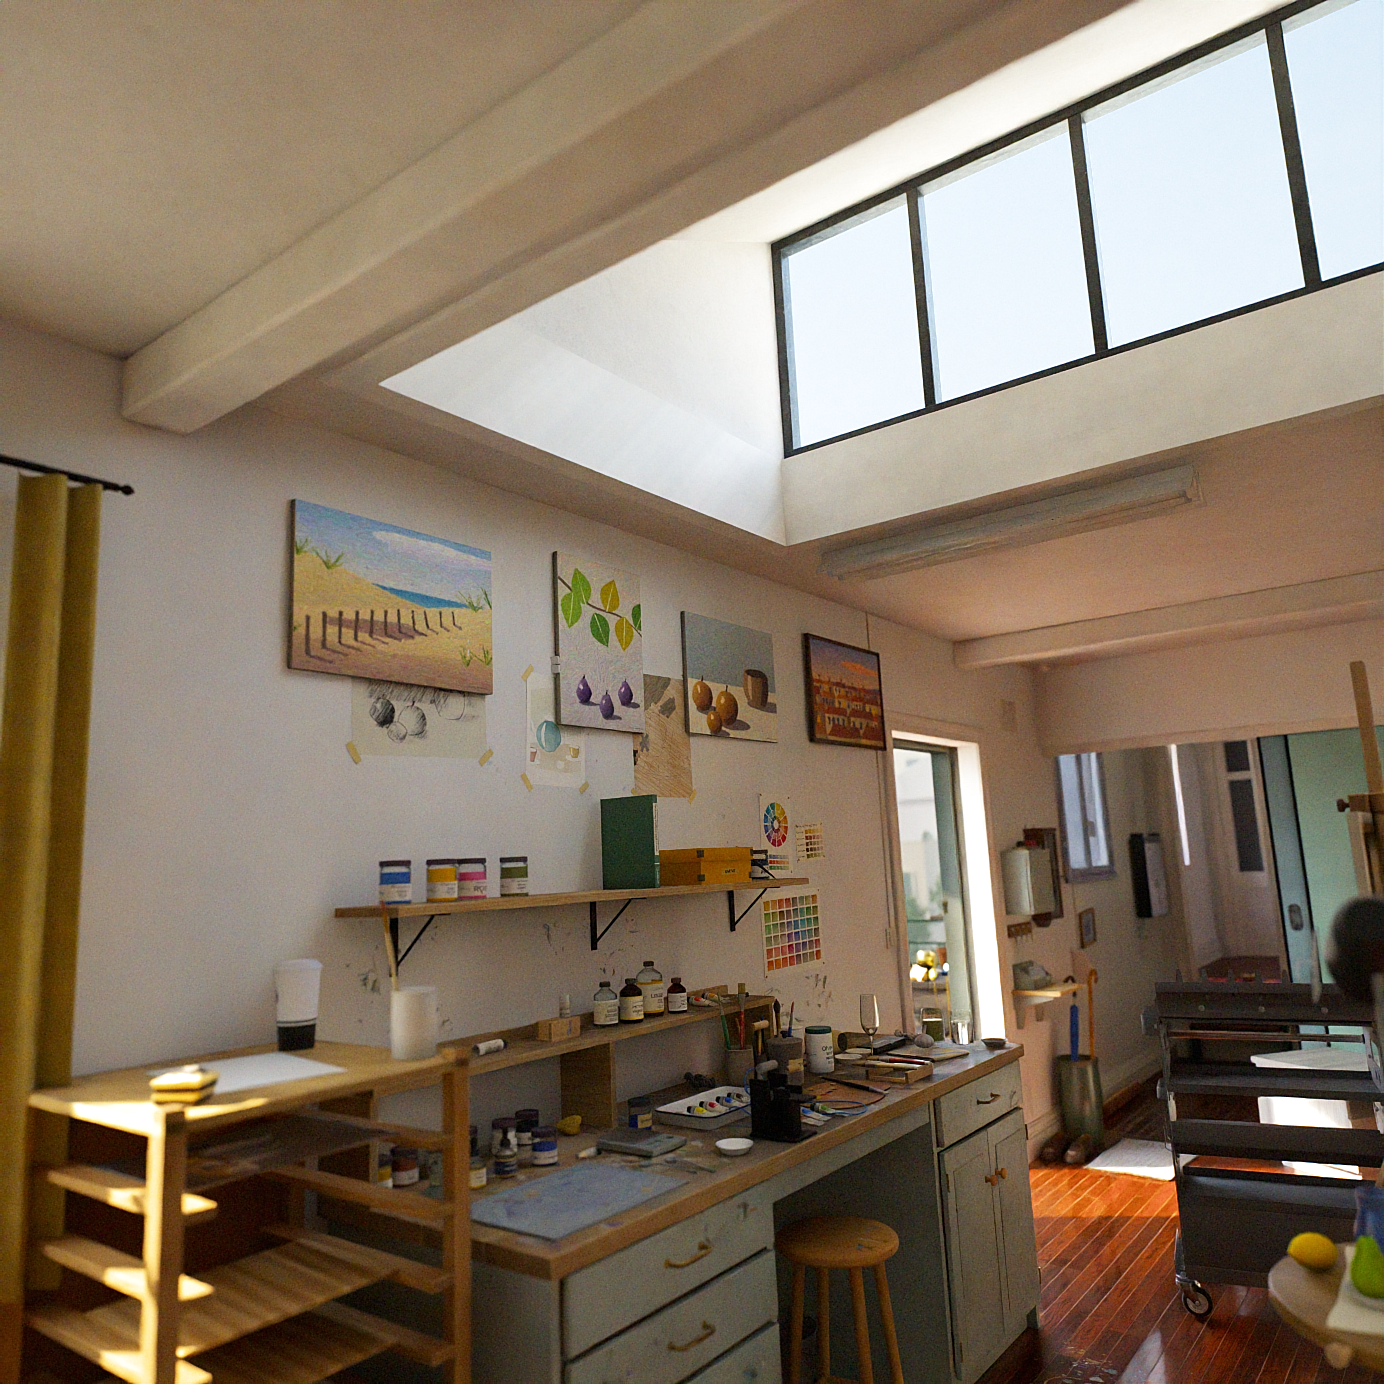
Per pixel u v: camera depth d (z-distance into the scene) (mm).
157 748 2115
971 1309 3040
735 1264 2356
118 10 1306
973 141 3290
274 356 1919
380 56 1397
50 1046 1818
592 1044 2669
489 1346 1904
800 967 3883
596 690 3165
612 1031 2770
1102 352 3054
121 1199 1593
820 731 4189
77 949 1852
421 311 2033
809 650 4196
